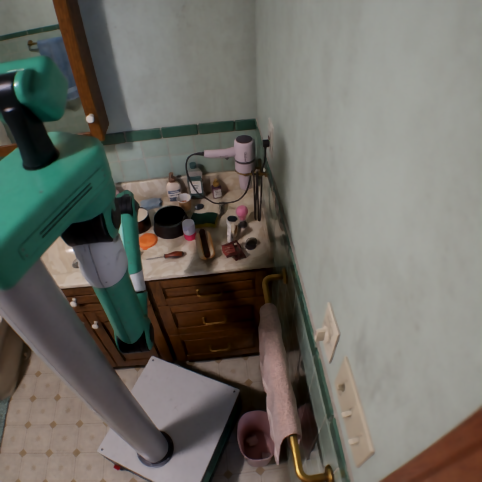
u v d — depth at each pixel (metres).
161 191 1.692
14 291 0.562
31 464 1.623
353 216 0.513
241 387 1.926
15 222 0.497
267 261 1.429
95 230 0.727
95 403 0.894
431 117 0.290
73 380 0.789
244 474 1.617
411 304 0.364
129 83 1.336
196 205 1.659
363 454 0.527
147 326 1.008
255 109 1.482
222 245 1.442
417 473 0.324
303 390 1.014
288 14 0.736
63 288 1.382
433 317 0.321
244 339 1.825
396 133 0.357
